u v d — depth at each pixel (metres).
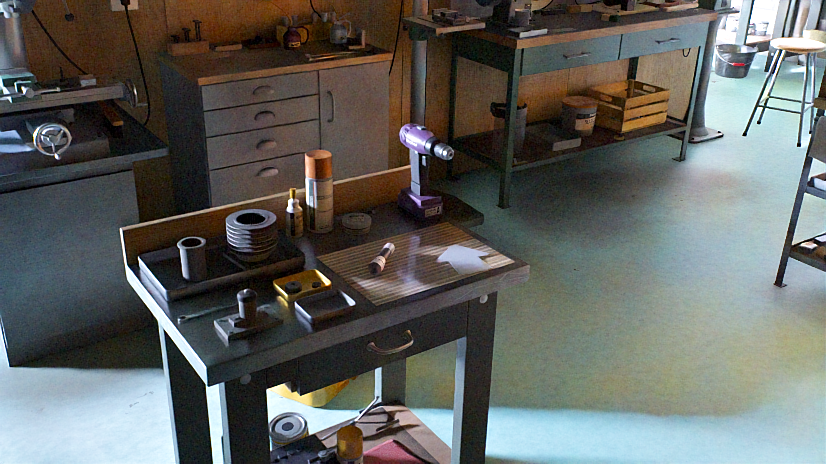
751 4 7.004
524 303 3.472
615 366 3.065
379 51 3.679
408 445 2.302
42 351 3.030
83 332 3.092
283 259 1.930
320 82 3.518
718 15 5.122
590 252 3.925
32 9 3.194
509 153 4.251
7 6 2.751
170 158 3.773
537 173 4.862
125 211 2.995
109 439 2.637
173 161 3.745
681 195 4.597
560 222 4.232
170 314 1.702
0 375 2.938
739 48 7.115
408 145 2.120
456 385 2.076
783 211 4.421
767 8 7.642
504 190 4.330
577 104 4.731
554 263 3.813
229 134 3.372
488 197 4.514
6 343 2.932
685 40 4.689
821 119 3.219
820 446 2.683
